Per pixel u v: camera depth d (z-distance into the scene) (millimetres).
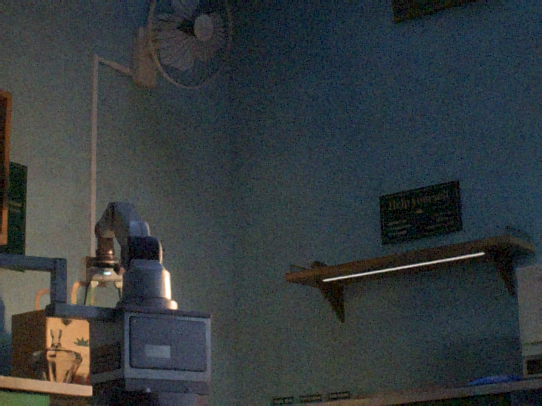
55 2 3546
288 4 4182
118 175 3660
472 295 3505
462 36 3711
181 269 3843
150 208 3765
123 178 3678
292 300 3906
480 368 3437
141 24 3898
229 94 4264
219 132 4170
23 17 3412
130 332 2115
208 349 2208
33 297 3247
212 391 3859
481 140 3594
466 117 3643
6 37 3336
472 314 3491
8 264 2067
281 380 3866
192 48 3692
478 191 3565
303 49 4097
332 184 3904
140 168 3759
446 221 3603
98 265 2792
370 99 3881
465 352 3479
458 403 2988
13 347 2840
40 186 3354
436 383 3516
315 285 3781
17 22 3386
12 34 3360
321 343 3801
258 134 4142
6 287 3165
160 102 3911
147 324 2139
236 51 4287
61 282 2108
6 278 3172
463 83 3674
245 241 4079
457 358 3491
